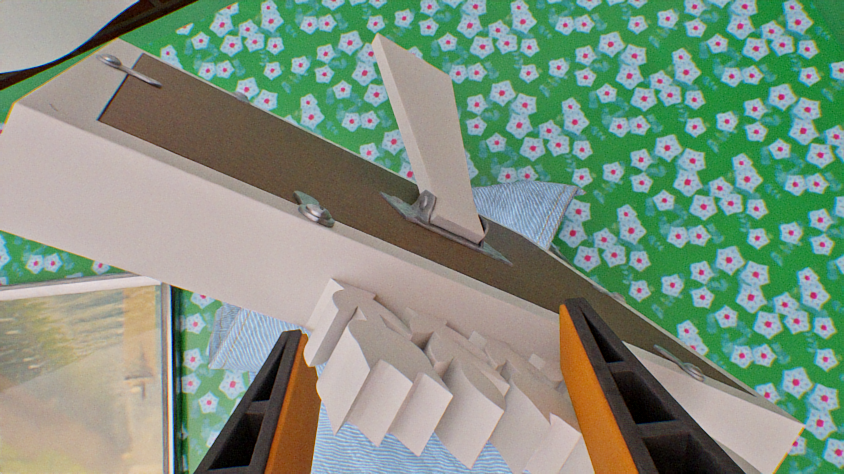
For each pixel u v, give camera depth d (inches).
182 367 19.78
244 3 21.92
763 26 19.95
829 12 19.93
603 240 19.22
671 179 19.35
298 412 4.33
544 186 15.86
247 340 13.24
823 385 17.87
